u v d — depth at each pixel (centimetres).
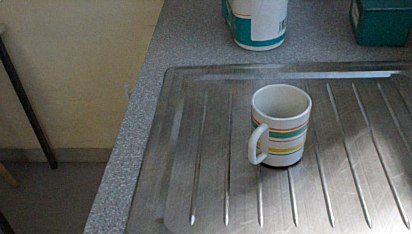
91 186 178.3
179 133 65.4
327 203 52.2
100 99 165.4
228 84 75.1
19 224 164.9
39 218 166.6
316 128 63.9
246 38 81.5
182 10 100.9
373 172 56.0
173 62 81.9
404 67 74.2
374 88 70.9
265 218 51.4
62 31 145.7
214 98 72.0
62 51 151.4
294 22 91.6
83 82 160.3
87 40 147.4
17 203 173.7
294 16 93.9
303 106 56.5
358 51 80.0
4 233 150.1
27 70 158.5
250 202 53.6
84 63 154.2
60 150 186.5
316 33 86.9
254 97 55.7
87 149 184.7
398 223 49.5
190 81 76.5
